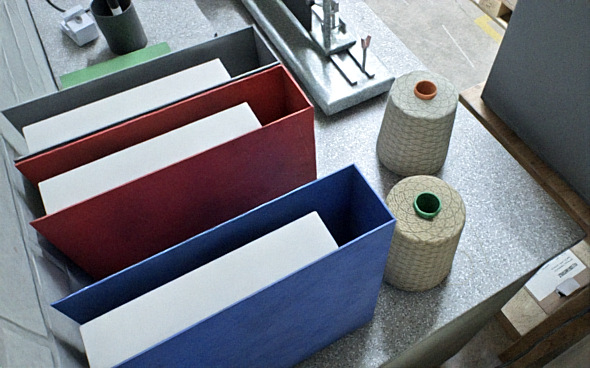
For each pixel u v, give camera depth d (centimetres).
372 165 84.3
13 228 40.7
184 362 41.5
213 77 52.7
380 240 44.3
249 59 60.1
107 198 43.8
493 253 75.4
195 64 56.3
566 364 107.1
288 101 56.7
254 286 39.4
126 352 36.3
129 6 91.4
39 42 99.9
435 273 66.3
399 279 68.0
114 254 50.8
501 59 87.5
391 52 100.8
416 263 63.0
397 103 71.5
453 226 59.9
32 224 41.3
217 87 51.1
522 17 78.8
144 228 50.1
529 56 81.1
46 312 39.1
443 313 69.8
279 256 41.0
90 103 52.8
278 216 45.6
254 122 49.3
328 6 82.7
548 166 90.1
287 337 52.6
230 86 51.1
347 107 89.6
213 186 50.9
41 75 85.0
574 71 74.2
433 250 60.1
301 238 42.0
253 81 52.4
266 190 57.1
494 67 90.2
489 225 78.2
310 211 48.4
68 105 51.6
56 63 96.4
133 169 45.6
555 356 153.7
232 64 59.3
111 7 91.2
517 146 92.6
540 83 81.6
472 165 84.9
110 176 45.1
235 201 55.4
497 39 239.3
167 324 37.5
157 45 97.7
